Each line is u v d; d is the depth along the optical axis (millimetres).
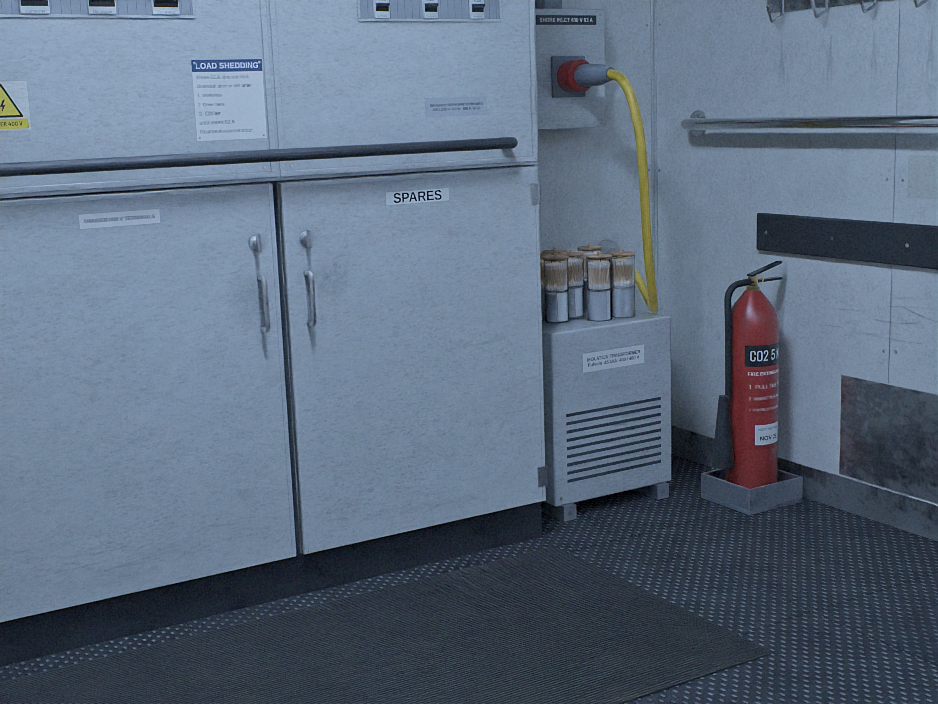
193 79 2596
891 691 2354
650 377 3467
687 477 3733
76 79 2478
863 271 3226
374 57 2796
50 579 2597
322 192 2779
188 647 2649
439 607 2810
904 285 3120
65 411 2562
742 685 2400
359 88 2789
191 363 2683
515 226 3049
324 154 2701
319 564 2945
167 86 2572
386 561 3037
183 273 2645
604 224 3820
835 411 3371
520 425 3144
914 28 2997
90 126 2505
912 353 3126
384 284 2891
